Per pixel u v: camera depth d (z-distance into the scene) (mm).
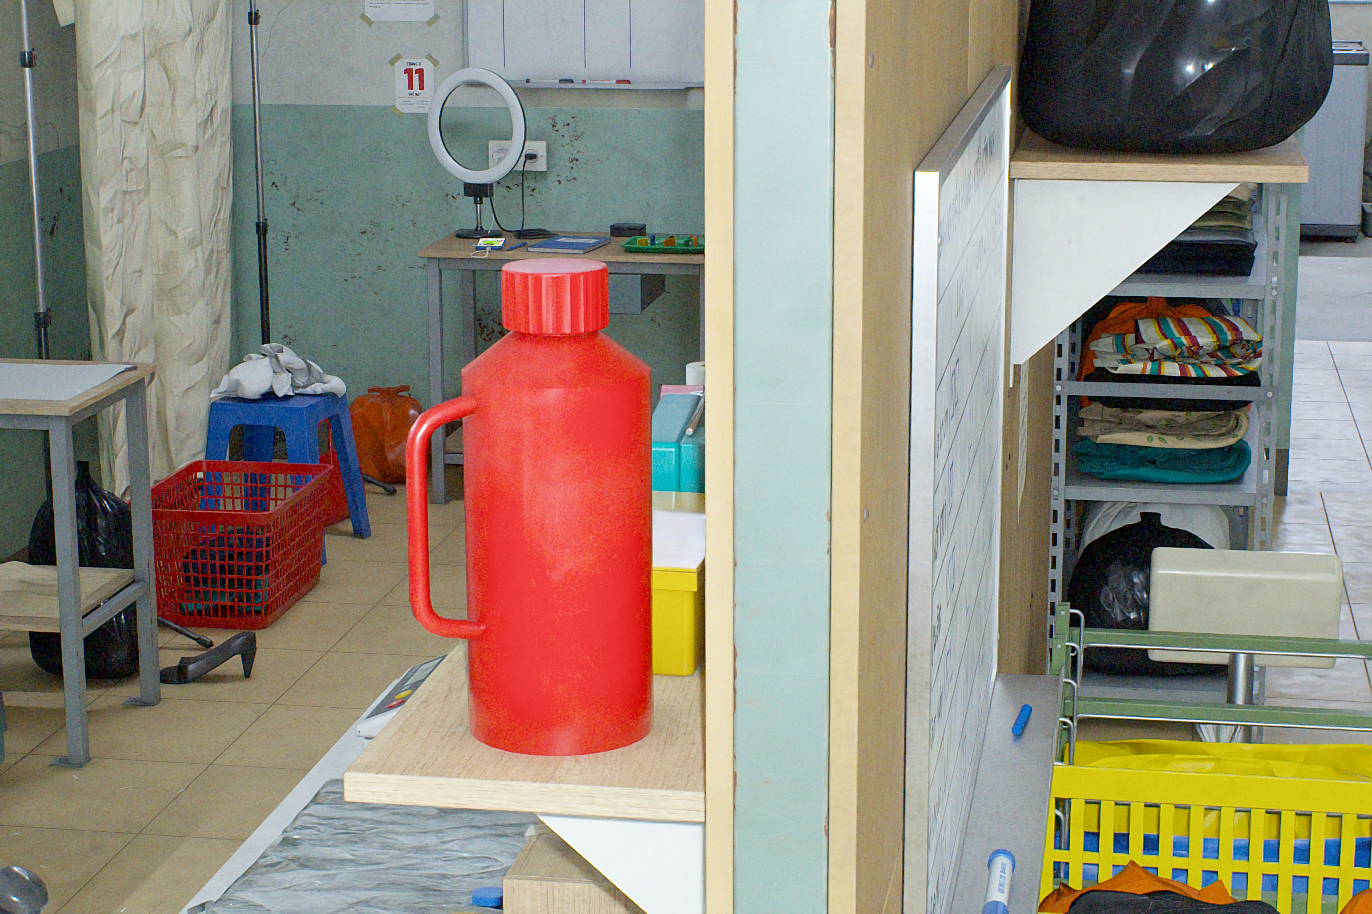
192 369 6930
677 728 1562
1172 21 2652
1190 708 3435
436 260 7444
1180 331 5604
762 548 1346
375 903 2641
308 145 7944
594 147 7797
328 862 2749
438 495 7595
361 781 1488
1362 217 13085
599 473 1485
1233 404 5435
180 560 6341
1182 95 2676
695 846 1590
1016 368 3006
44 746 5537
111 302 6508
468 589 1533
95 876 4830
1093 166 2682
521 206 7873
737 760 1373
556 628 1498
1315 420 8693
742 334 1323
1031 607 3720
